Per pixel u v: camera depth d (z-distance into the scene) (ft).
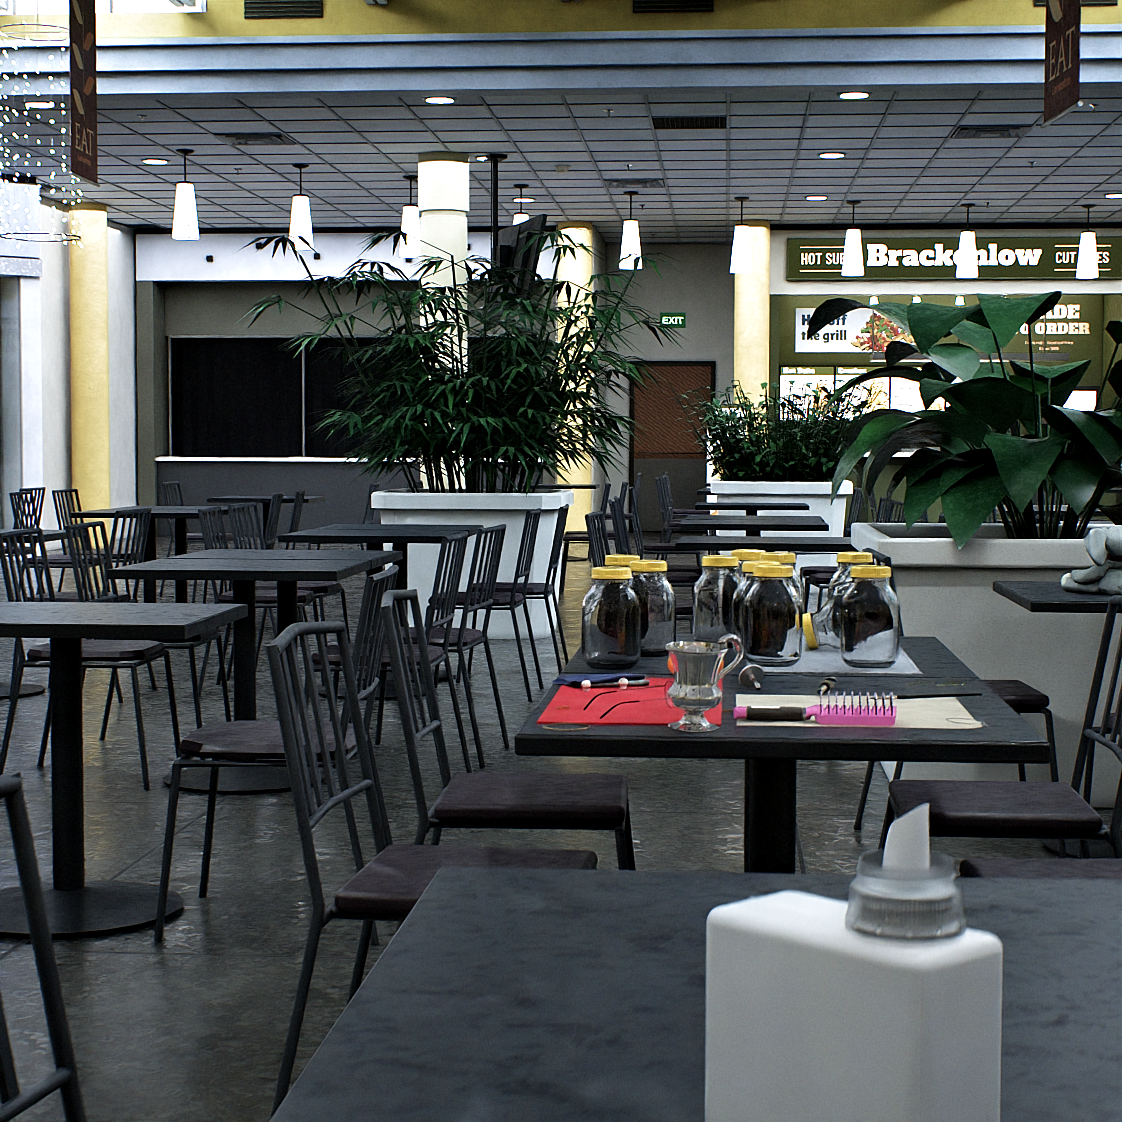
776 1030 3.432
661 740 9.286
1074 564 20.227
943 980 3.239
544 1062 4.399
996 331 19.094
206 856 16.496
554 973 5.136
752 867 10.471
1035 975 5.130
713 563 13.216
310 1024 12.941
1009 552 20.273
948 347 23.773
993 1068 3.348
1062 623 20.429
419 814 12.464
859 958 3.292
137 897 16.098
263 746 15.047
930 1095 3.230
